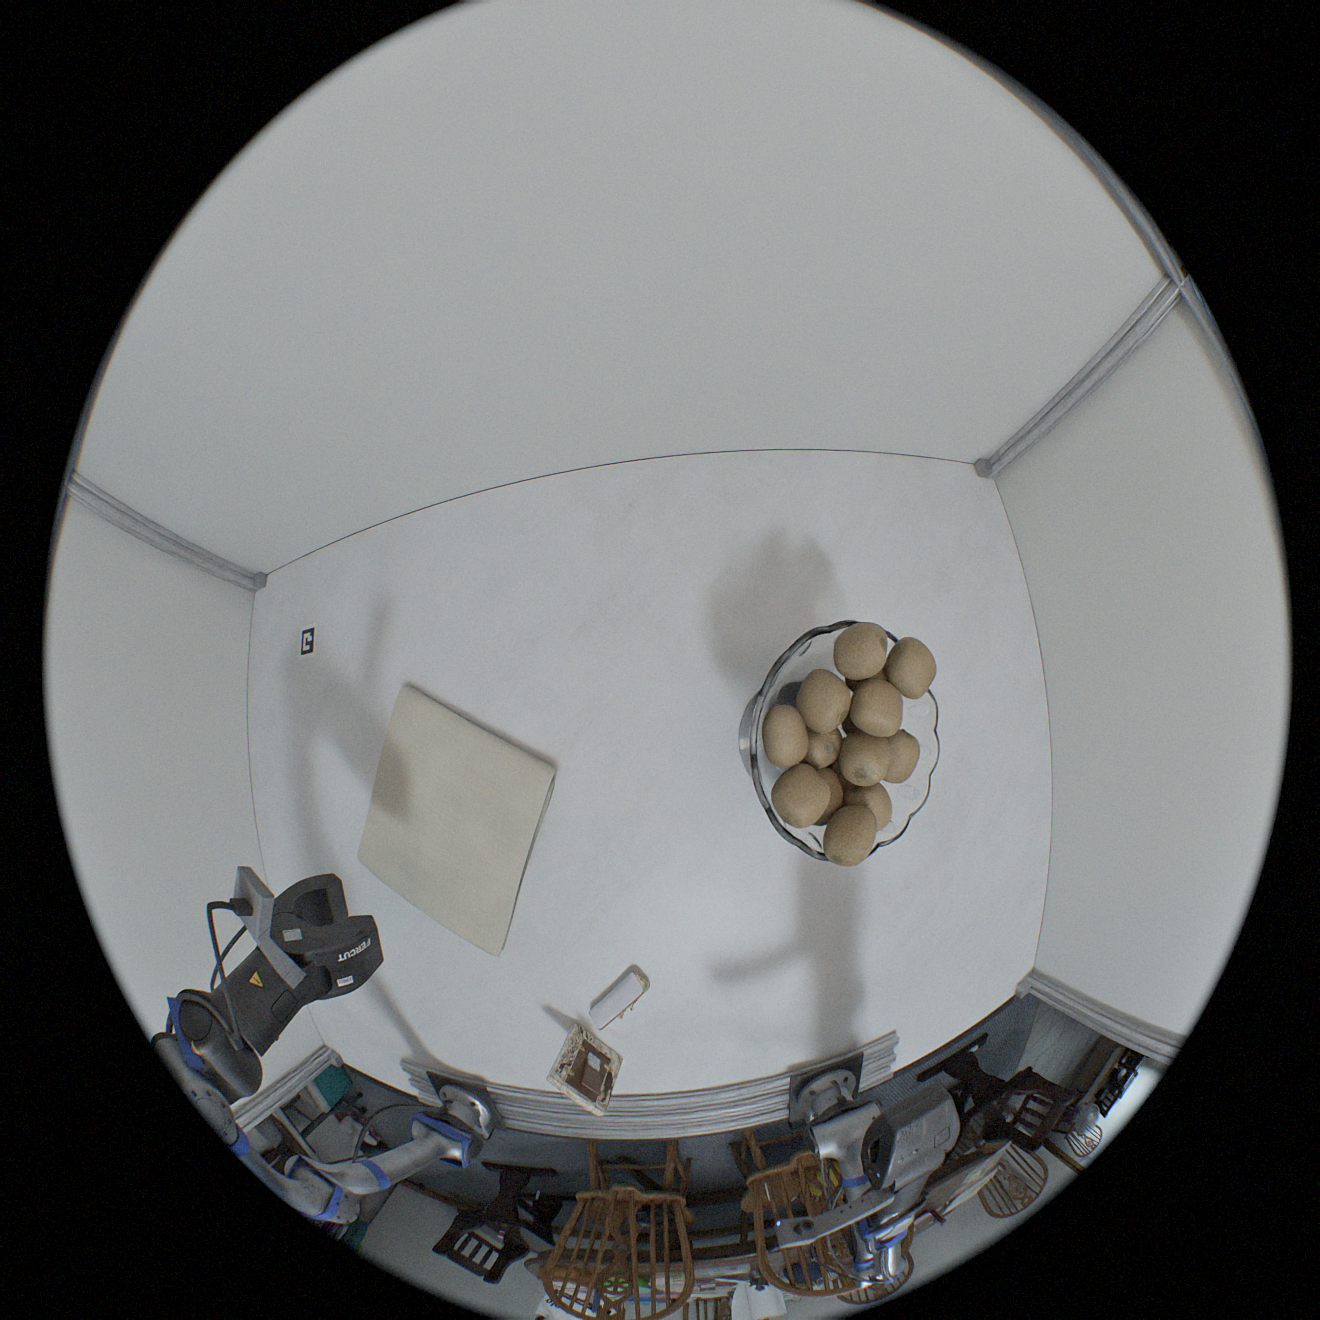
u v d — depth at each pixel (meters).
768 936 0.458
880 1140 0.138
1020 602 0.537
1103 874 0.302
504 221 0.183
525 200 0.170
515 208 0.174
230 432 0.214
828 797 0.291
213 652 0.400
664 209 0.202
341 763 0.485
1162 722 0.221
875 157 0.123
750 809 0.487
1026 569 0.539
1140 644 0.273
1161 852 0.174
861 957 0.448
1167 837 0.168
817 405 0.467
